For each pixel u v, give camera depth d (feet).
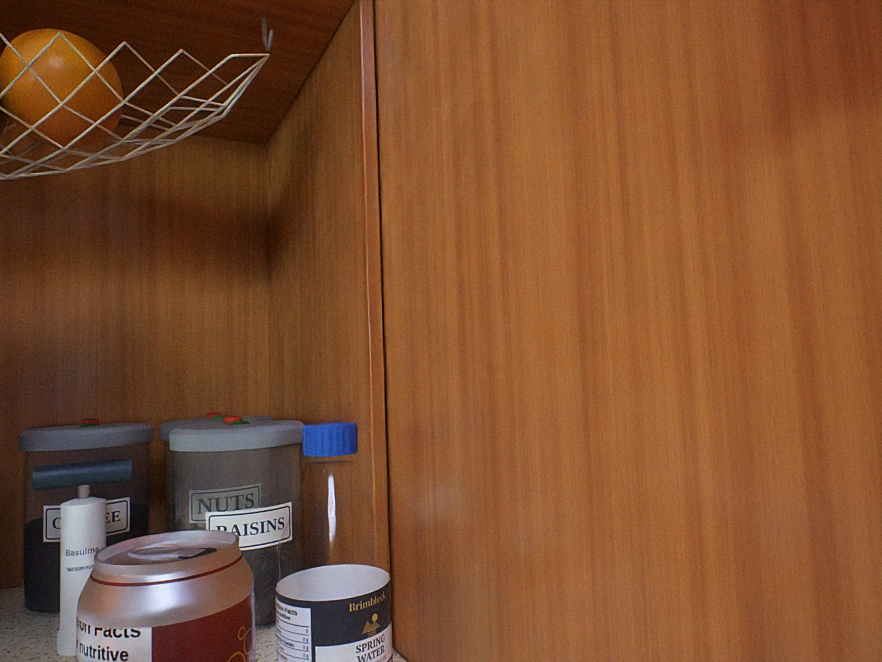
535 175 0.980
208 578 0.779
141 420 2.209
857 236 0.555
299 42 1.755
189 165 2.356
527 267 0.998
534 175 0.982
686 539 0.720
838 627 0.569
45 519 1.725
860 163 0.553
